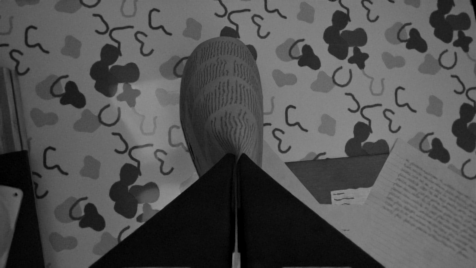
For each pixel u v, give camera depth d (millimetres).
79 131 467
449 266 501
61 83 468
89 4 477
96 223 462
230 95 230
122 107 473
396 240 490
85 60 473
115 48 477
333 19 507
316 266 84
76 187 462
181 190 474
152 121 476
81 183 463
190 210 114
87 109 469
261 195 126
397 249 489
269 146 483
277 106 493
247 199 123
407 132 508
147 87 478
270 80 494
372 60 509
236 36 493
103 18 478
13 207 415
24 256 418
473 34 526
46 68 467
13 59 464
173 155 476
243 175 148
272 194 127
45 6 472
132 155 471
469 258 505
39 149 461
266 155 484
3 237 397
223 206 118
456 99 517
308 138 494
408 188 499
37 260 419
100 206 464
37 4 471
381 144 503
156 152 474
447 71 519
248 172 151
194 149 319
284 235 99
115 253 90
